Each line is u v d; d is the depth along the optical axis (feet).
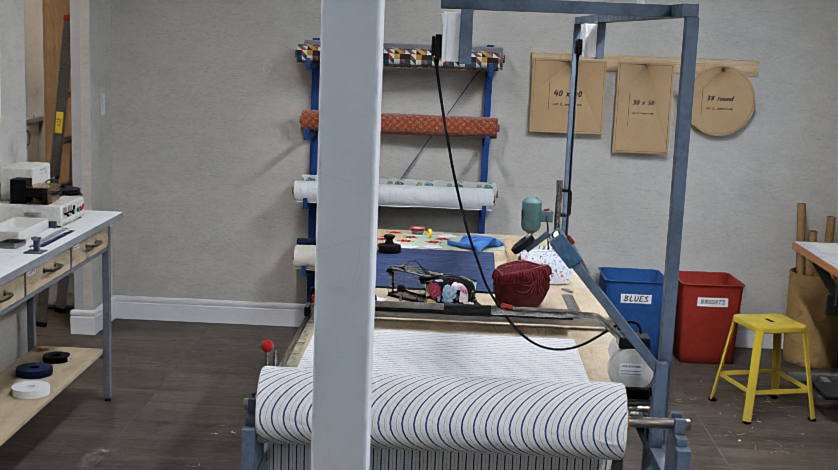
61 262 15.368
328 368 2.659
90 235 16.052
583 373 10.262
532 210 15.009
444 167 22.164
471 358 10.593
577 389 8.236
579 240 22.332
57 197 16.615
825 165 21.926
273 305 22.702
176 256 22.643
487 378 8.343
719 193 22.084
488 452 8.282
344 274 2.618
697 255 22.310
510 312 9.608
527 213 15.033
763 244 22.232
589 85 21.577
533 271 12.485
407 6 21.649
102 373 19.273
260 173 22.298
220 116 22.127
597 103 21.631
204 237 22.557
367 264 2.612
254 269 22.639
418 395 8.178
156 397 18.157
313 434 2.689
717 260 22.315
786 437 17.472
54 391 15.693
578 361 10.635
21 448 15.799
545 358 10.690
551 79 21.579
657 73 21.498
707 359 21.279
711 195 22.096
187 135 22.212
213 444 16.235
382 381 8.259
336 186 2.583
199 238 22.564
